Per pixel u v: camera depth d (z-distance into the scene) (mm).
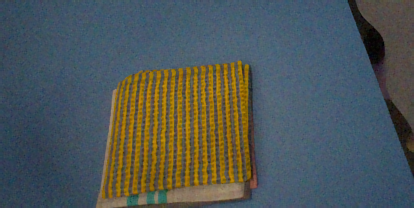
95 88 508
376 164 444
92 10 576
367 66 510
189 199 413
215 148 440
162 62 525
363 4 534
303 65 515
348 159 448
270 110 483
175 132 452
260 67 516
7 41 553
